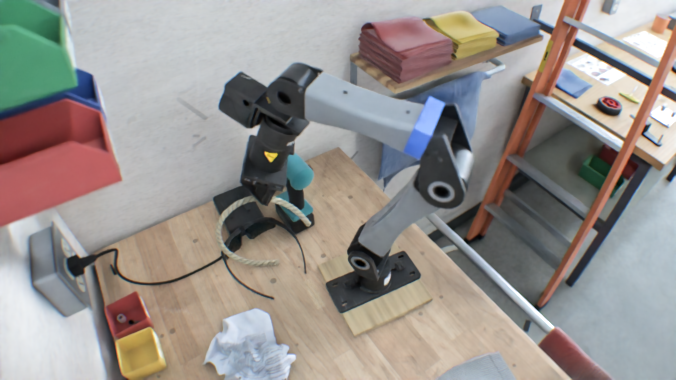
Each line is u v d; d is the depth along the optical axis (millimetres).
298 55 944
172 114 831
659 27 2068
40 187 392
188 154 912
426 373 708
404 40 951
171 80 788
